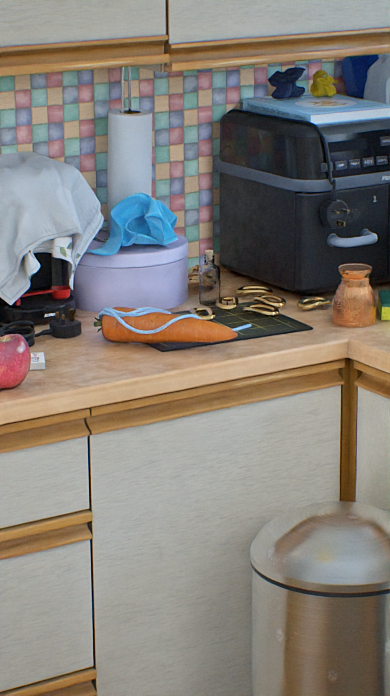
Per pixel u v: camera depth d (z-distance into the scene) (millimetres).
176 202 3576
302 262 3344
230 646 3150
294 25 3246
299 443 3132
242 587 3135
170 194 3564
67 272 3340
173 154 3547
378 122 3395
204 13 3139
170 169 3551
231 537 3098
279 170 3362
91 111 3427
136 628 3032
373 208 3398
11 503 2845
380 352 3041
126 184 3355
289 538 2852
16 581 2883
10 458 2826
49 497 2881
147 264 3280
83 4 3009
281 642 2848
